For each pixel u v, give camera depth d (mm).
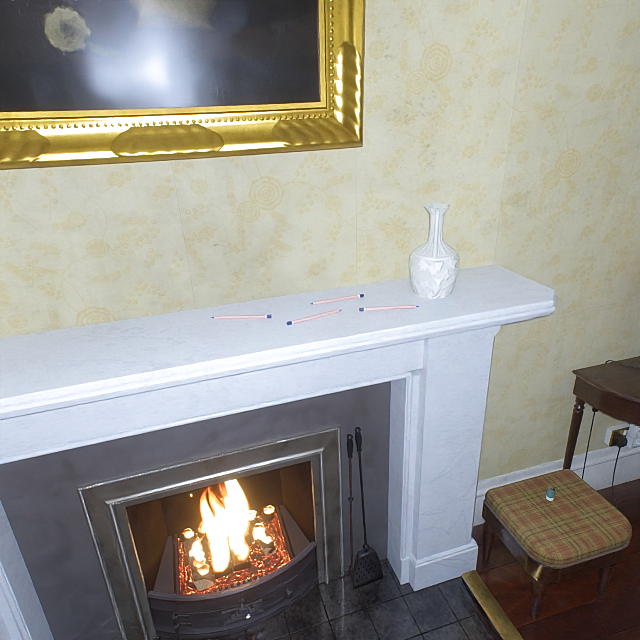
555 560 1678
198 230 1387
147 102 1193
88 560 1639
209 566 1896
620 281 1966
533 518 1813
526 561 1778
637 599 1928
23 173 1210
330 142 1317
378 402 1757
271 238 1460
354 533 1983
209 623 1817
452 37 1395
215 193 1362
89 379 1113
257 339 1265
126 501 1564
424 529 1854
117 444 1506
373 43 1337
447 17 1371
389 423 1812
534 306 1408
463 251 1686
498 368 1953
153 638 1839
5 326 1334
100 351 1240
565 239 1800
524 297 1451
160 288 1418
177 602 1771
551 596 1943
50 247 1291
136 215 1323
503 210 1671
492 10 1401
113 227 1317
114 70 1147
